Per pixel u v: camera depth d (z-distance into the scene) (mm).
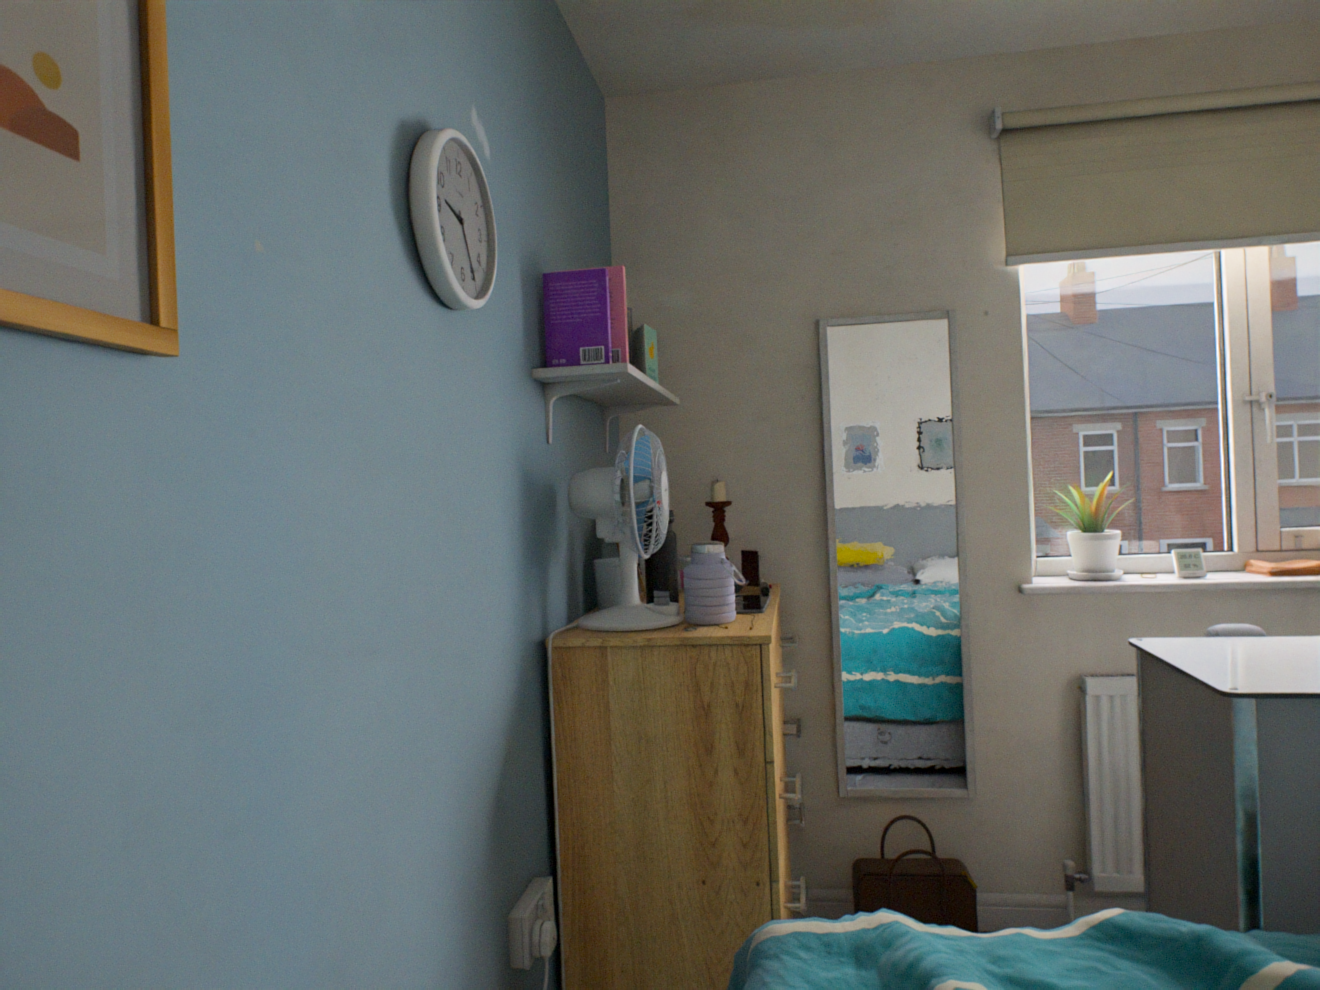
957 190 2278
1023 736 2268
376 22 1065
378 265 1045
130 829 626
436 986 1117
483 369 1386
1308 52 2142
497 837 1358
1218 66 2175
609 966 1585
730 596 1674
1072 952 1084
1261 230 2146
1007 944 1090
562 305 1686
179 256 703
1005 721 2275
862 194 2316
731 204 2372
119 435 632
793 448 2353
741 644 1540
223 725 732
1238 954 967
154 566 661
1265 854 1289
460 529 1264
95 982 589
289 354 852
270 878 786
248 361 787
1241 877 1293
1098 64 2219
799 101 2340
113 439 627
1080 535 2267
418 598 1116
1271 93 2106
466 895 1227
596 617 1680
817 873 2357
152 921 643
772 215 2355
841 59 2256
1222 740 1343
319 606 886
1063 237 2220
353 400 972
